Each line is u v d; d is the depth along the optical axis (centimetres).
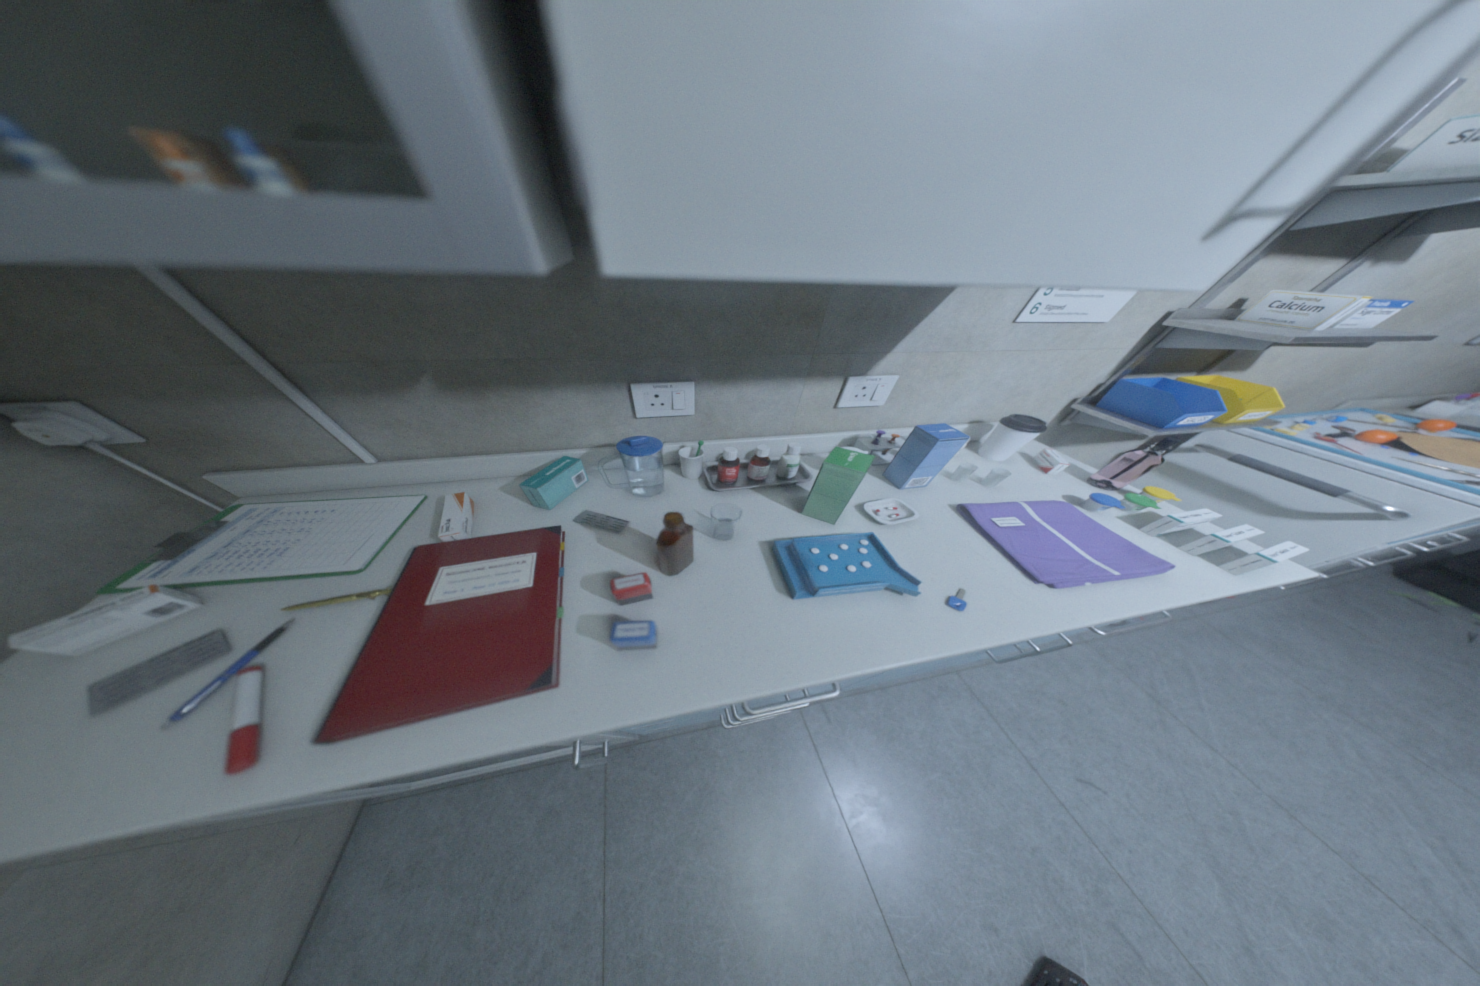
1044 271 29.2
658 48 16.2
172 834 54.3
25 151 19.6
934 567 54.9
